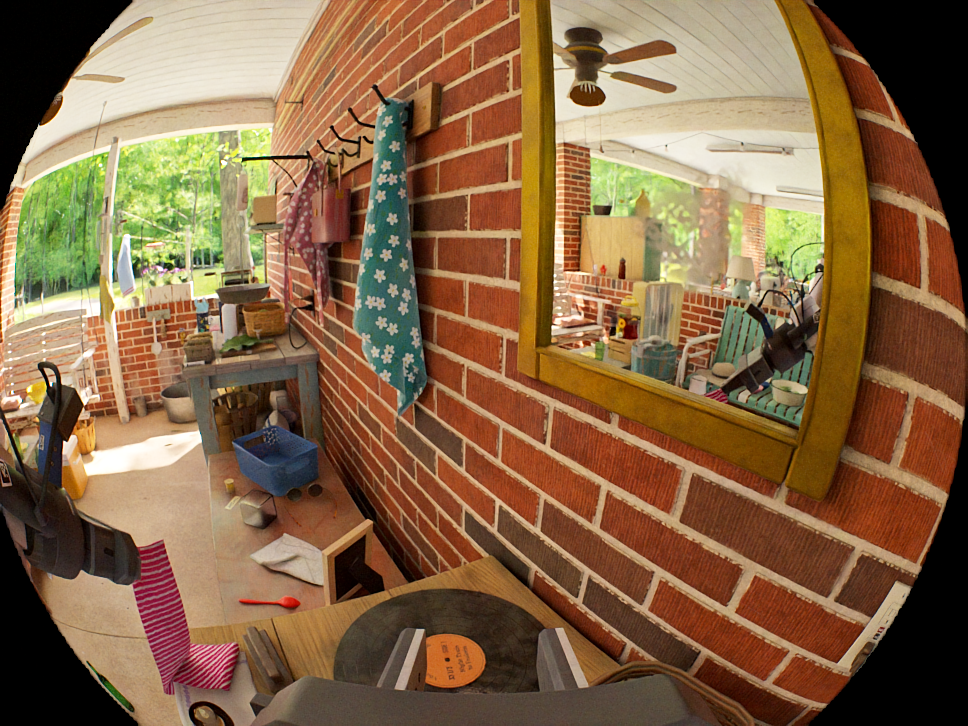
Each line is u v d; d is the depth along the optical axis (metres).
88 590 1.000
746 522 0.333
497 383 0.669
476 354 0.710
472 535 0.805
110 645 0.784
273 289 3.158
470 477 0.787
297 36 1.854
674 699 0.068
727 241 0.316
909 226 0.162
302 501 1.243
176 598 0.383
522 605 0.599
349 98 1.169
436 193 0.764
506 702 0.078
